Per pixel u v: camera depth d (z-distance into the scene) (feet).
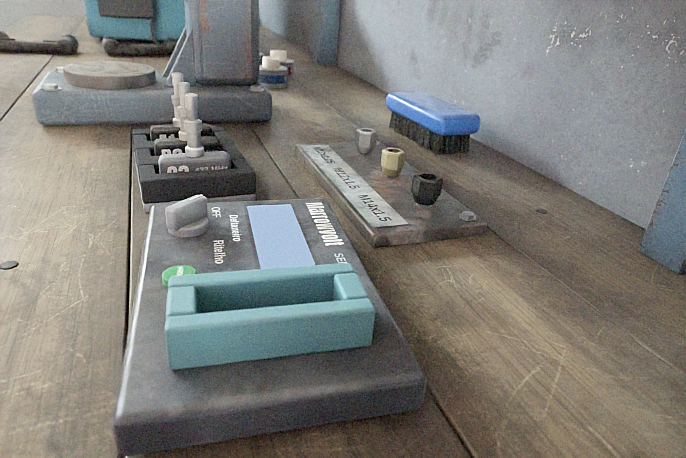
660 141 1.398
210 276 0.785
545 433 0.757
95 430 0.708
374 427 0.743
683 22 1.314
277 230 1.093
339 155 1.722
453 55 2.288
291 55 3.920
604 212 1.531
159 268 0.929
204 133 1.625
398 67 2.798
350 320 0.736
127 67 2.096
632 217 1.501
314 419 0.702
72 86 1.942
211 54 2.041
